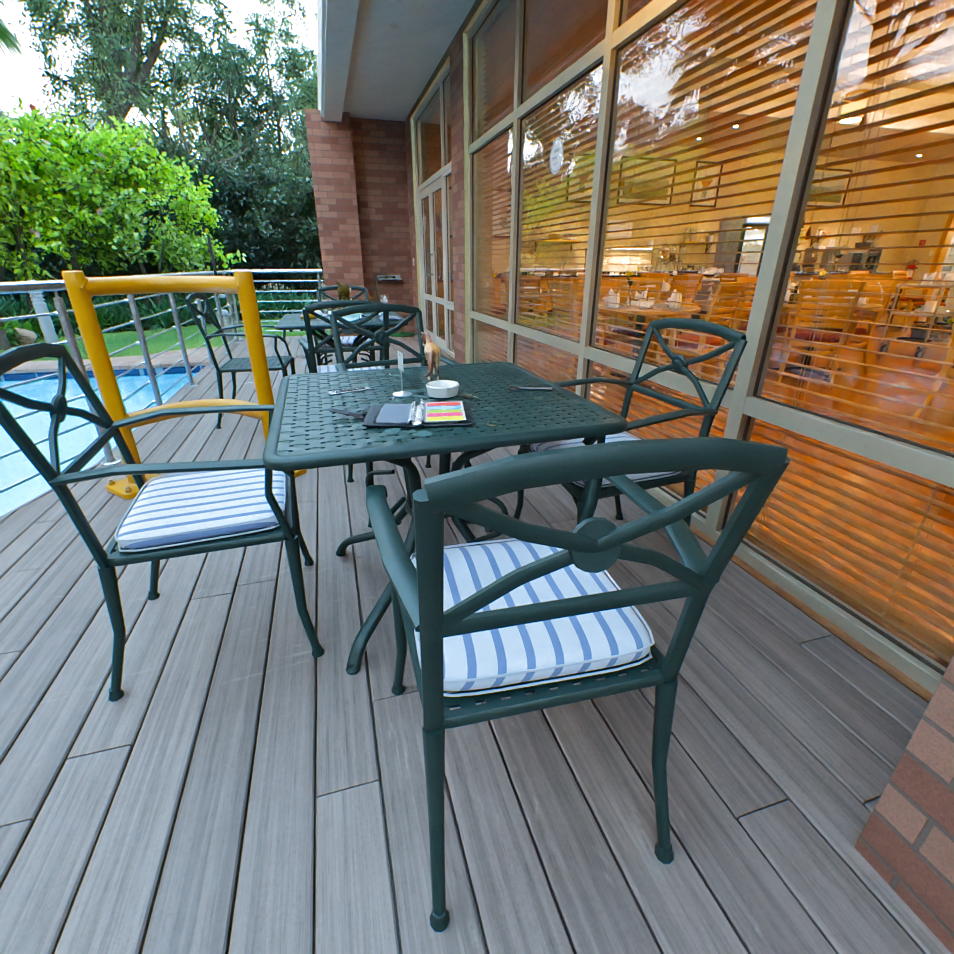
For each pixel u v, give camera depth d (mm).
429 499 499
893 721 1253
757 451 573
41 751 1181
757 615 1632
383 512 918
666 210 9447
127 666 1430
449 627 656
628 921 874
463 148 4629
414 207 7213
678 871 946
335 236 7276
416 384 1628
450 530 2157
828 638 1530
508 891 916
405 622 986
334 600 1709
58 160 7954
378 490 1029
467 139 4603
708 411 1555
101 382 2310
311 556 1968
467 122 4549
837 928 864
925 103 8179
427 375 1557
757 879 932
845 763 1148
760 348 1755
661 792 935
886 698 1319
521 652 845
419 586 589
